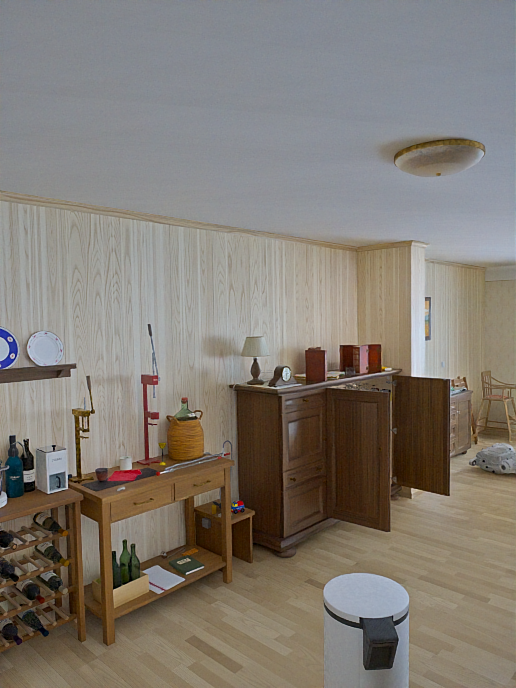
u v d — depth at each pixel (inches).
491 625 118.65
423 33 51.90
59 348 121.97
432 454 191.12
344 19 49.27
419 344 204.77
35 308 118.79
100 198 120.57
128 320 136.73
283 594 134.11
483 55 56.46
